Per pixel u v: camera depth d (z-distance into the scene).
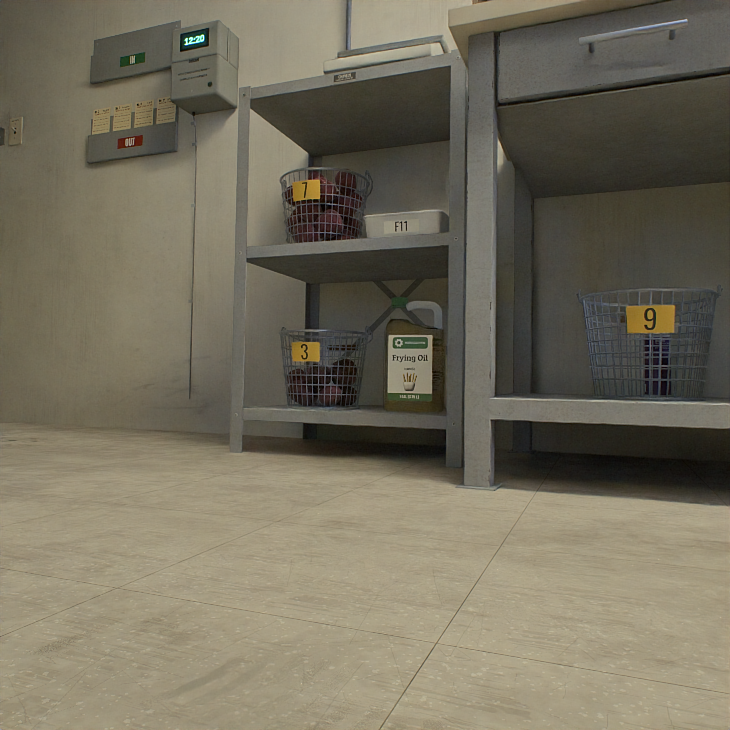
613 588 0.607
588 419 1.098
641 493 1.141
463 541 0.776
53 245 2.539
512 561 0.693
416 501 1.028
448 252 1.550
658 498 1.093
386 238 1.528
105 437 2.006
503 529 0.843
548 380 1.819
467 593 0.585
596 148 1.393
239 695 0.390
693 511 0.986
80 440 1.900
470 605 0.554
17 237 2.614
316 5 2.147
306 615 0.524
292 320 2.130
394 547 0.742
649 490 1.175
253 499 1.021
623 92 1.124
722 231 1.673
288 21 2.184
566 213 1.820
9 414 2.588
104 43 2.480
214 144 2.275
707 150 1.393
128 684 0.401
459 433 1.440
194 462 1.453
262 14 2.224
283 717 0.365
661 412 1.057
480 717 0.369
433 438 1.935
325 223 1.668
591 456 1.711
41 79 2.602
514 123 1.266
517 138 1.343
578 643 0.477
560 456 1.698
